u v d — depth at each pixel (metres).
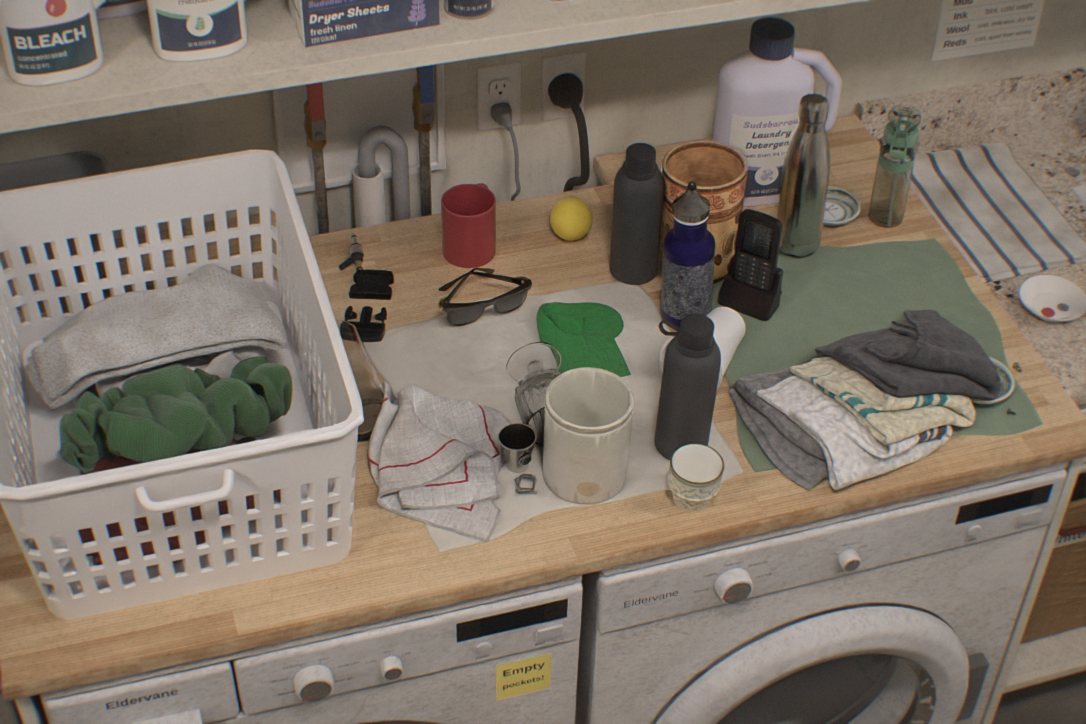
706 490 2.107
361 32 2.138
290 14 2.186
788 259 2.530
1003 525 2.326
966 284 2.495
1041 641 3.088
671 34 2.607
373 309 2.430
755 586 2.241
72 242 2.328
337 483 1.970
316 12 2.097
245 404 2.053
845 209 2.610
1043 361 2.490
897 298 2.469
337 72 2.115
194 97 2.076
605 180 2.679
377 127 2.509
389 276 2.464
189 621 2.003
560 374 2.131
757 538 2.178
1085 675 3.197
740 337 2.344
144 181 2.258
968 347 2.297
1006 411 2.296
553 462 2.130
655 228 2.420
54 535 2.089
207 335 2.194
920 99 2.821
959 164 2.841
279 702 2.101
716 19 2.237
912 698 2.596
